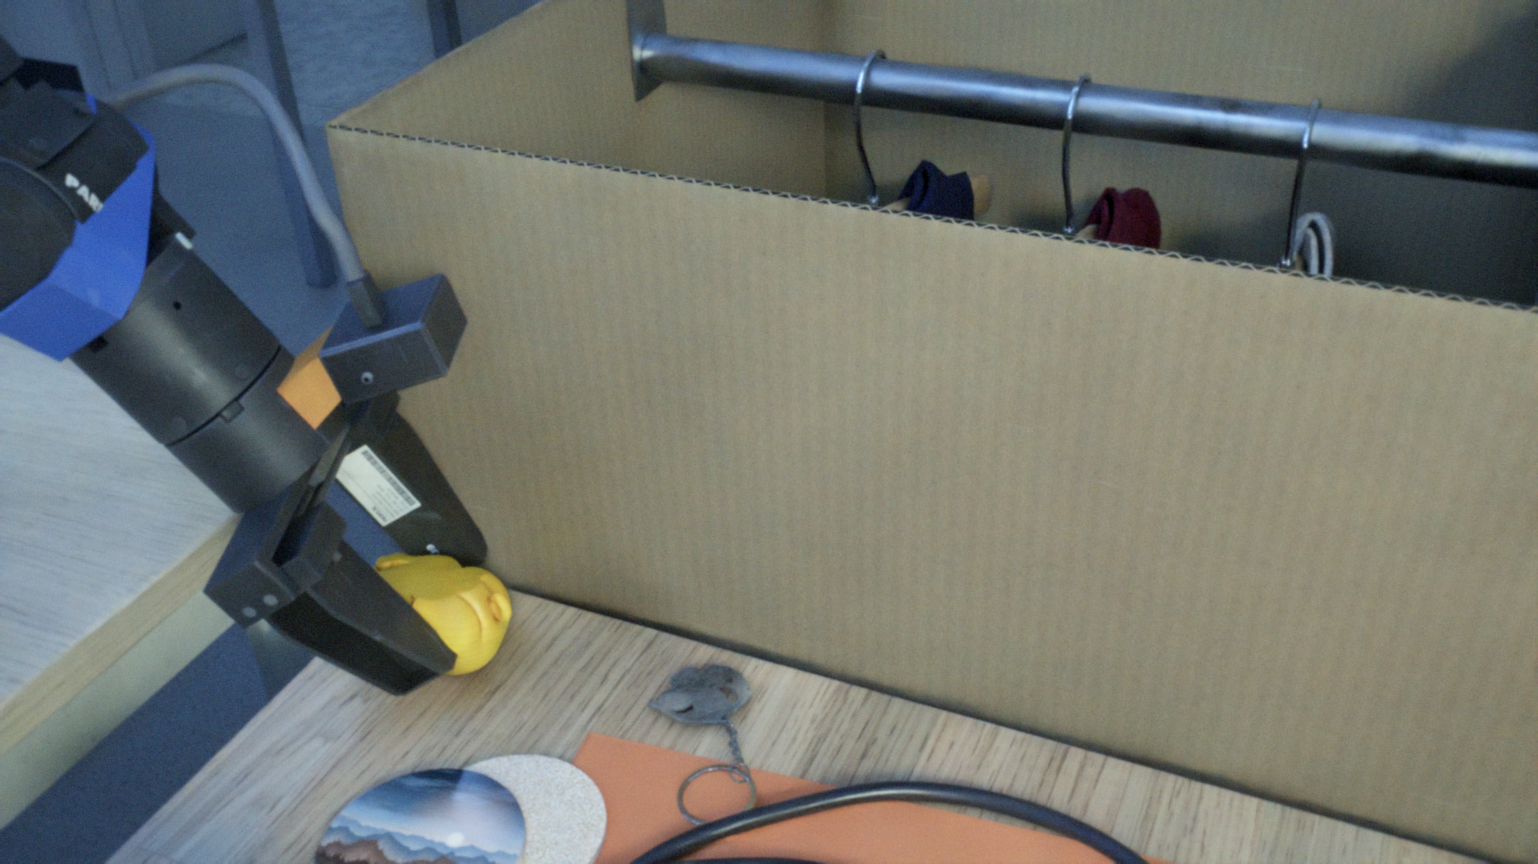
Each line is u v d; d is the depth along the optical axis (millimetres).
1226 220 1004
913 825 540
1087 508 540
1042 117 733
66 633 649
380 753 581
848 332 544
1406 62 905
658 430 608
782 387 570
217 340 529
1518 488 468
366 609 549
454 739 586
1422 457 476
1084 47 982
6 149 483
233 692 1928
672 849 526
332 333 538
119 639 667
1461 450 469
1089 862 523
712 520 622
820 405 566
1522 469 465
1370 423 477
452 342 542
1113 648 569
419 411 663
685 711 595
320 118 3637
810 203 522
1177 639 555
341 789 566
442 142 580
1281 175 973
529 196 573
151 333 517
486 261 600
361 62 3973
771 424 582
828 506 591
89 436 782
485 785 556
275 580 512
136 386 524
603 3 770
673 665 618
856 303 536
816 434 575
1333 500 497
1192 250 1026
